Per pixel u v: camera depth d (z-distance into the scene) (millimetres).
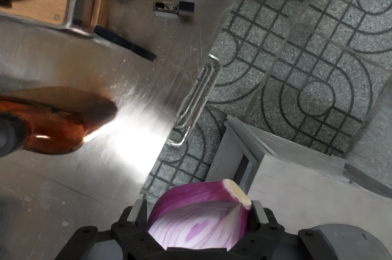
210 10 451
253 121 1334
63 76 461
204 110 1325
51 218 491
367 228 711
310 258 180
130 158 479
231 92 1316
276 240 193
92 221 493
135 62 459
